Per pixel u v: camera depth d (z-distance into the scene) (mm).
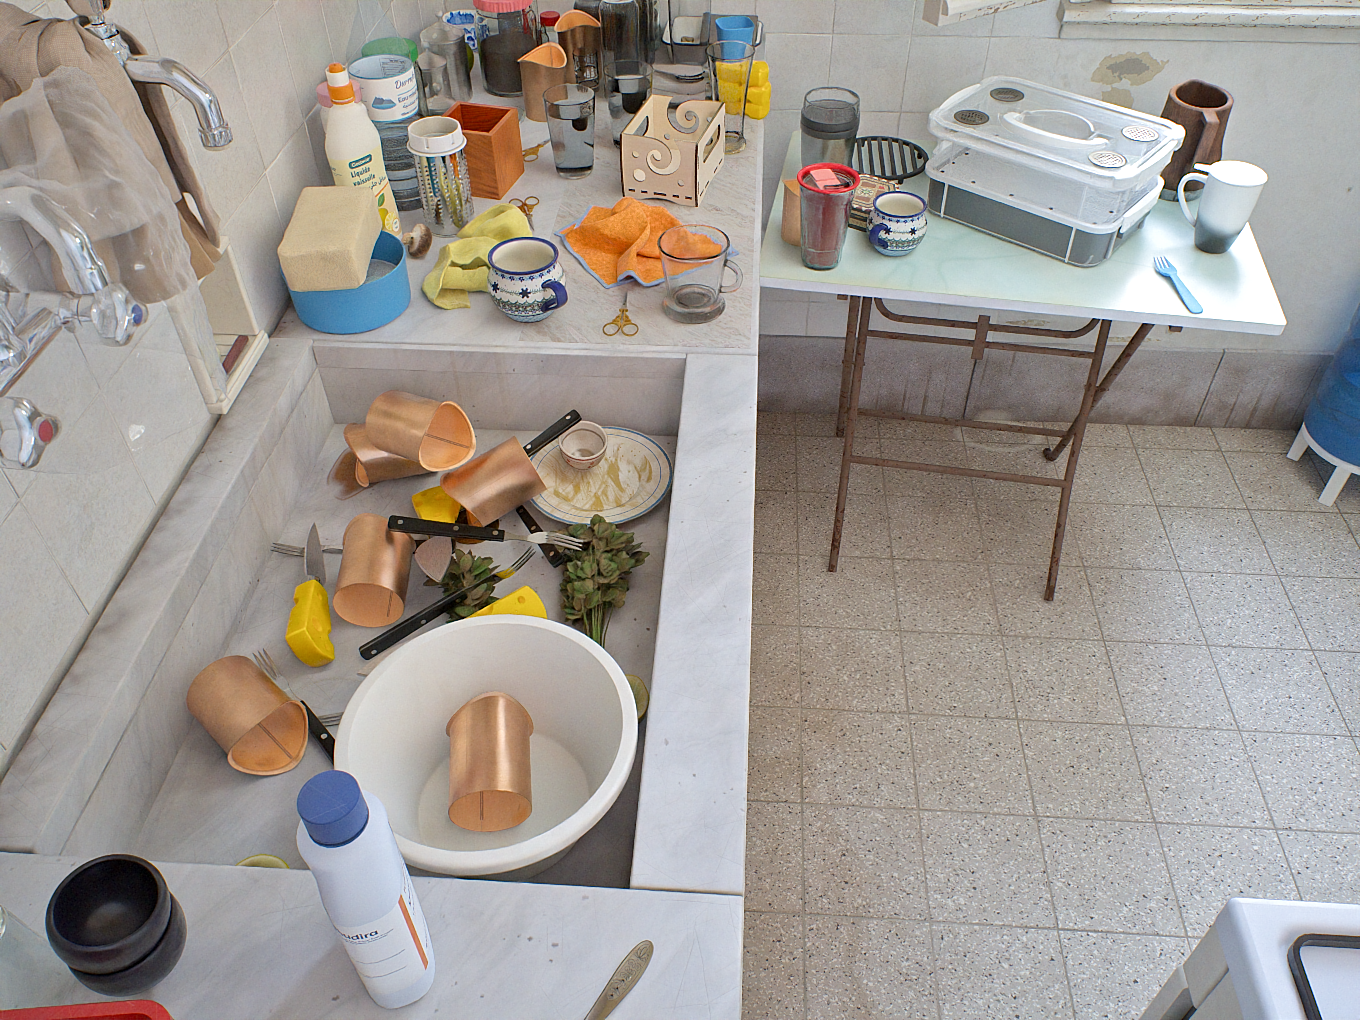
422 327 1390
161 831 1014
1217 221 1771
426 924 805
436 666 1028
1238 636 2189
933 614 2238
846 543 2390
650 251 1500
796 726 2038
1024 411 2675
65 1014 663
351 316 1358
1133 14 1980
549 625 1026
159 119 899
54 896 722
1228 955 830
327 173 1548
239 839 1007
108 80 833
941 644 2180
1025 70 2110
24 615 926
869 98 2169
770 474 2559
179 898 828
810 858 1842
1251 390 2587
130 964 727
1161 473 2551
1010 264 1806
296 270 1295
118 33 847
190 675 1095
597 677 1003
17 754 935
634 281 1465
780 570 2332
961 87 2141
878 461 2256
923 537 2402
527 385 1387
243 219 1297
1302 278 2390
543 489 1279
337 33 1564
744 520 1128
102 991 736
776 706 2073
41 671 952
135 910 770
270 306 1380
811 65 2131
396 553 1186
